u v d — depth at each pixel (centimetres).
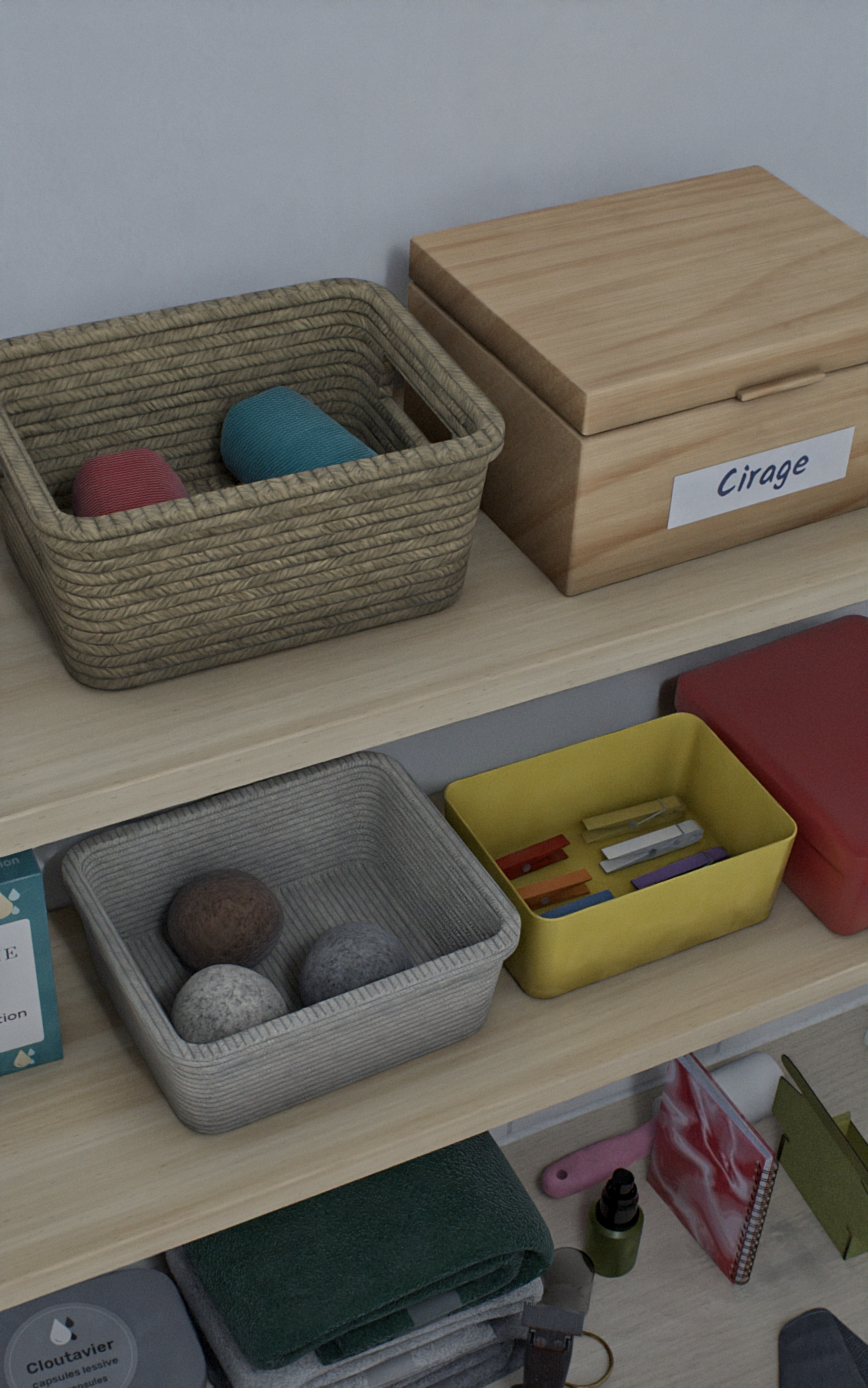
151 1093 113.8
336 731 90.3
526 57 103.7
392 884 125.6
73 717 89.6
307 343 101.3
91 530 83.5
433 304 101.6
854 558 101.3
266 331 99.9
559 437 93.8
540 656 94.2
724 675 133.2
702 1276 152.4
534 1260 139.1
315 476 87.1
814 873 125.0
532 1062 116.6
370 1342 133.2
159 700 90.7
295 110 99.5
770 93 112.3
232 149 99.2
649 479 95.6
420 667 93.2
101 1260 106.0
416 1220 136.7
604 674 96.3
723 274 99.8
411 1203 137.7
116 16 92.2
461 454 89.2
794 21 110.1
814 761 126.8
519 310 96.1
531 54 103.7
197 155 98.5
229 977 111.3
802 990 122.0
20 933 108.0
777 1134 163.2
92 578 85.8
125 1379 132.7
